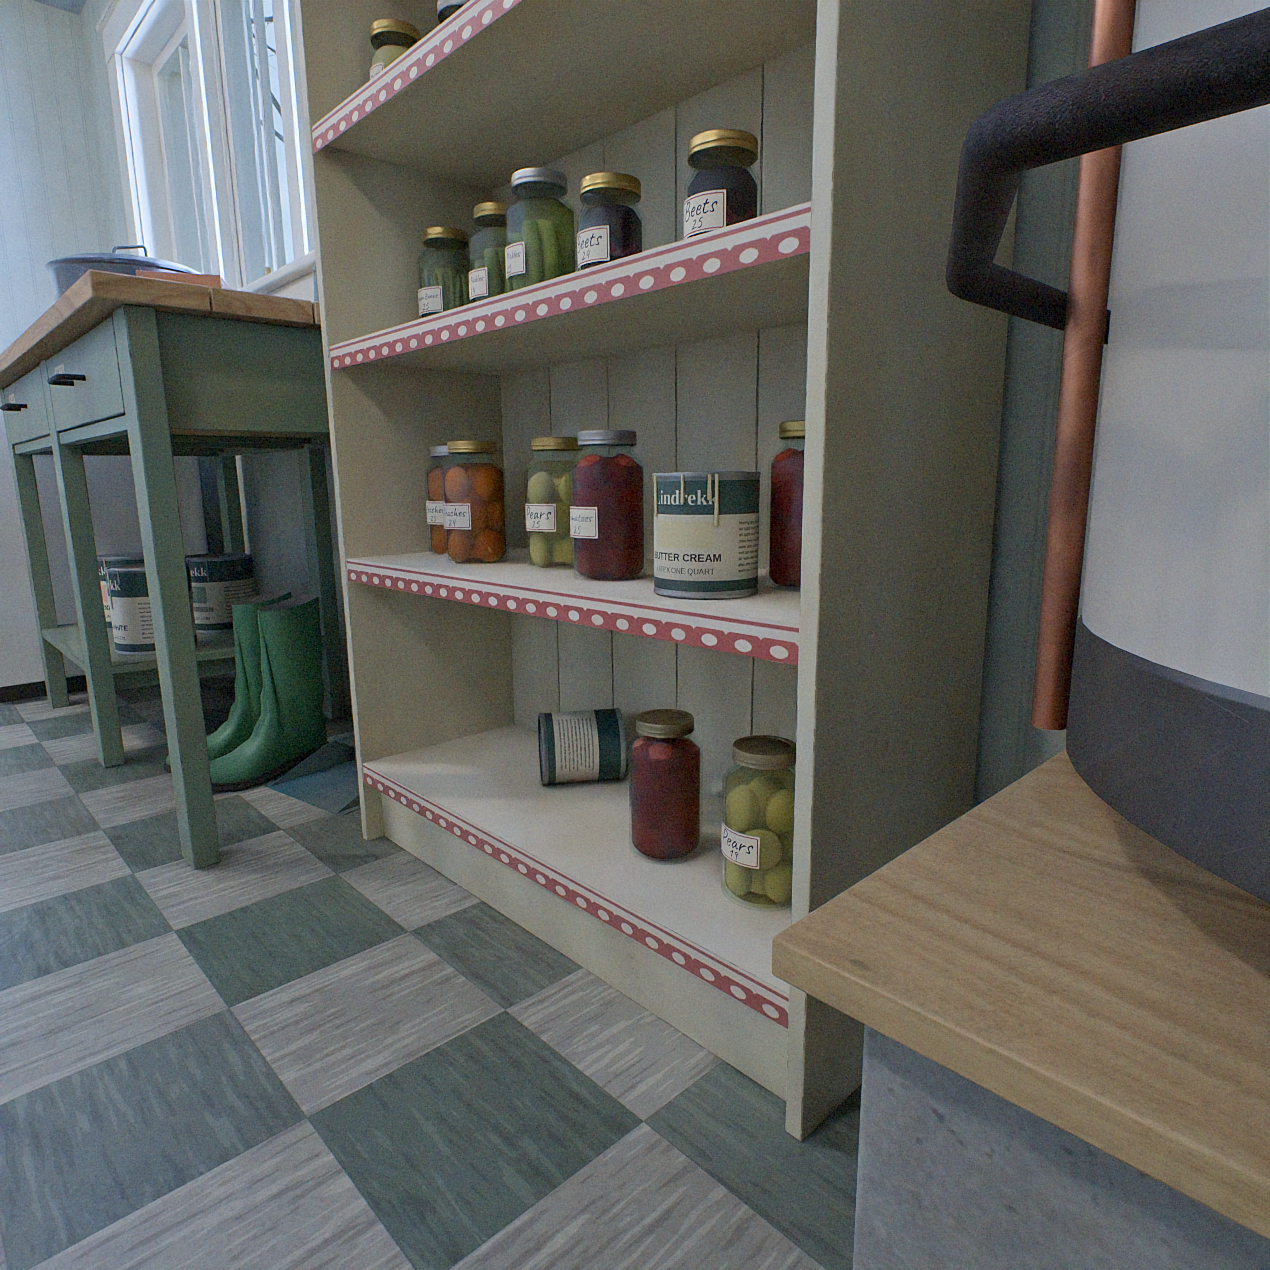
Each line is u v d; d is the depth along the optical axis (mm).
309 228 2068
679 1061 842
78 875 1259
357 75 1191
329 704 2068
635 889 915
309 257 1880
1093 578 391
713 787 1184
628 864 975
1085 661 387
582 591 867
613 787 1219
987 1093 317
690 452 1125
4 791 1609
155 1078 827
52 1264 630
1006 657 879
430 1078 822
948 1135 333
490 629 1481
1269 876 272
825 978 336
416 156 1216
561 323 955
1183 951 340
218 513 2766
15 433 1989
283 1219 667
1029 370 822
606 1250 636
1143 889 391
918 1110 342
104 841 1378
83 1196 690
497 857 1065
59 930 1104
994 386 805
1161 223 320
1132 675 336
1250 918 365
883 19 598
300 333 1297
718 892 906
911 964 333
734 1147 733
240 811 1497
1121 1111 257
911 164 649
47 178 3139
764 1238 645
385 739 1364
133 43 2751
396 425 1304
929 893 390
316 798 1549
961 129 696
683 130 1055
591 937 983
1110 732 354
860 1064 799
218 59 2432
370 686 1333
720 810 1130
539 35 889
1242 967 329
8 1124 769
